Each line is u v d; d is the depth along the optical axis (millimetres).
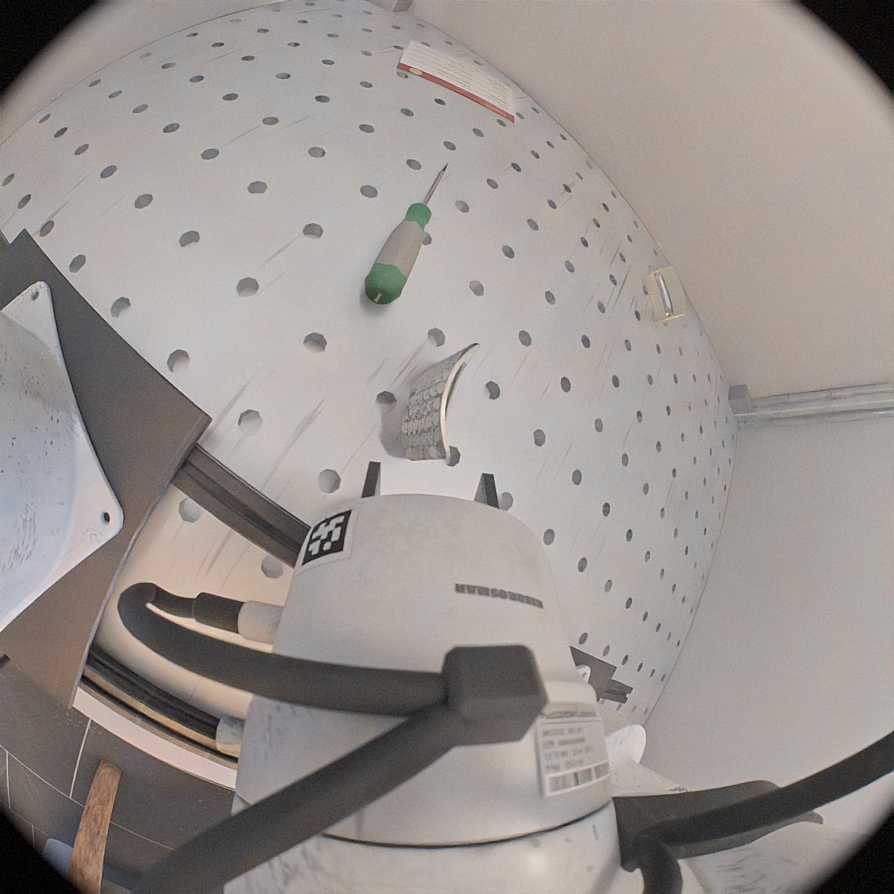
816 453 347
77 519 85
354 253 179
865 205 116
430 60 211
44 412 64
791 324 321
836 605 221
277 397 158
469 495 210
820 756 120
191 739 105
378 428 184
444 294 207
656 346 348
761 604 319
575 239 280
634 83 202
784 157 161
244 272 148
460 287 213
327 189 169
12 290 61
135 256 116
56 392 74
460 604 64
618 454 288
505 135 249
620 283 313
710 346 449
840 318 248
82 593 85
